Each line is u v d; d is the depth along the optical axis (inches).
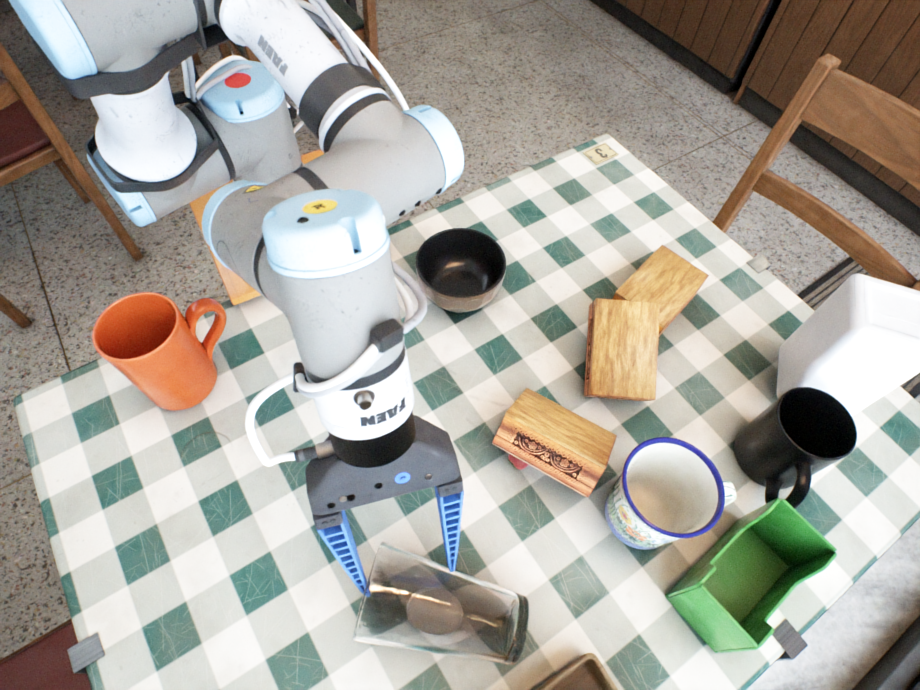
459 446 24.52
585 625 20.92
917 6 61.61
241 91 22.82
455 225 31.46
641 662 20.32
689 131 83.93
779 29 75.99
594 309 25.03
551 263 30.25
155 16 14.36
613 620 21.04
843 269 70.14
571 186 33.50
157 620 20.43
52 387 25.26
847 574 22.20
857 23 67.59
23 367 58.74
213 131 22.14
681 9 86.42
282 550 21.94
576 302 28.92
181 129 20.66
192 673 19.58
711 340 27.99
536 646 20.49
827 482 24.24
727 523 23.14
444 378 26.28
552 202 32.72
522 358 27.02
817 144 80.26
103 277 65.42
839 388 23.06
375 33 63.01
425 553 22.09
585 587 21.64
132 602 20.71
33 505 51.19
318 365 11.90
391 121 14.54
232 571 21.45
